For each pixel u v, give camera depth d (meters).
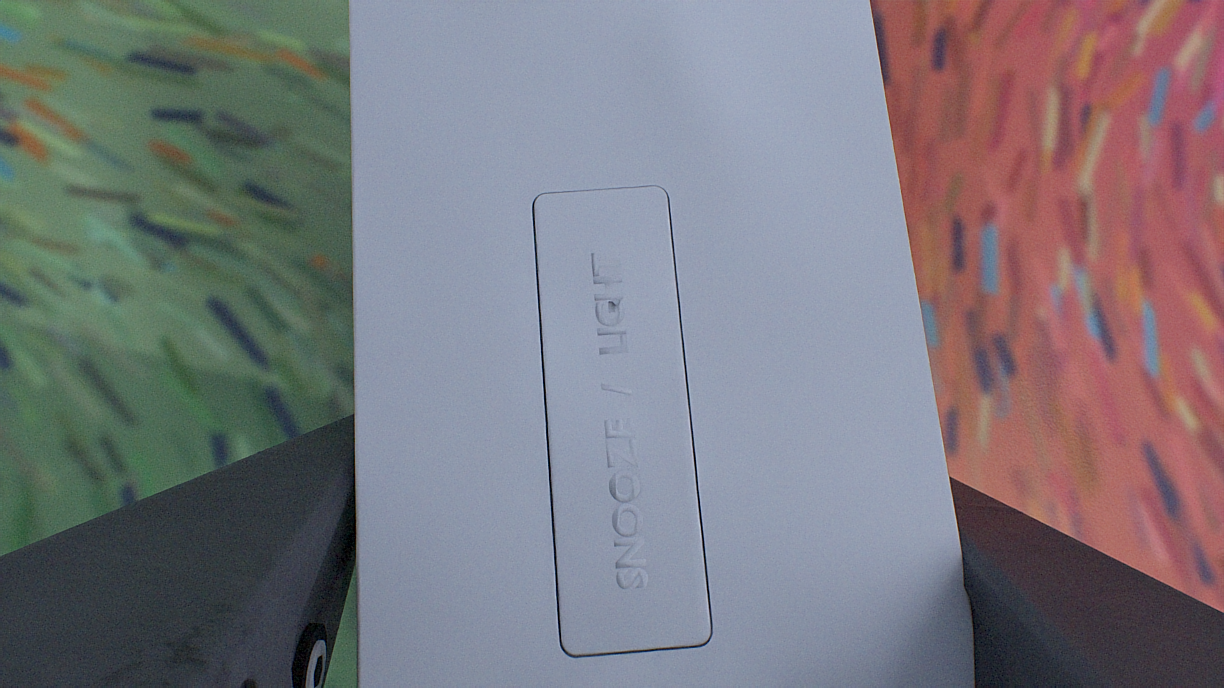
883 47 0.190
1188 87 0.189
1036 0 0.193
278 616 0.066
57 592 0.062
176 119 0.184
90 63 0.187
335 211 0.180
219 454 0.168
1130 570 0.082
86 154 0.182
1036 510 0.168
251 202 0.180
